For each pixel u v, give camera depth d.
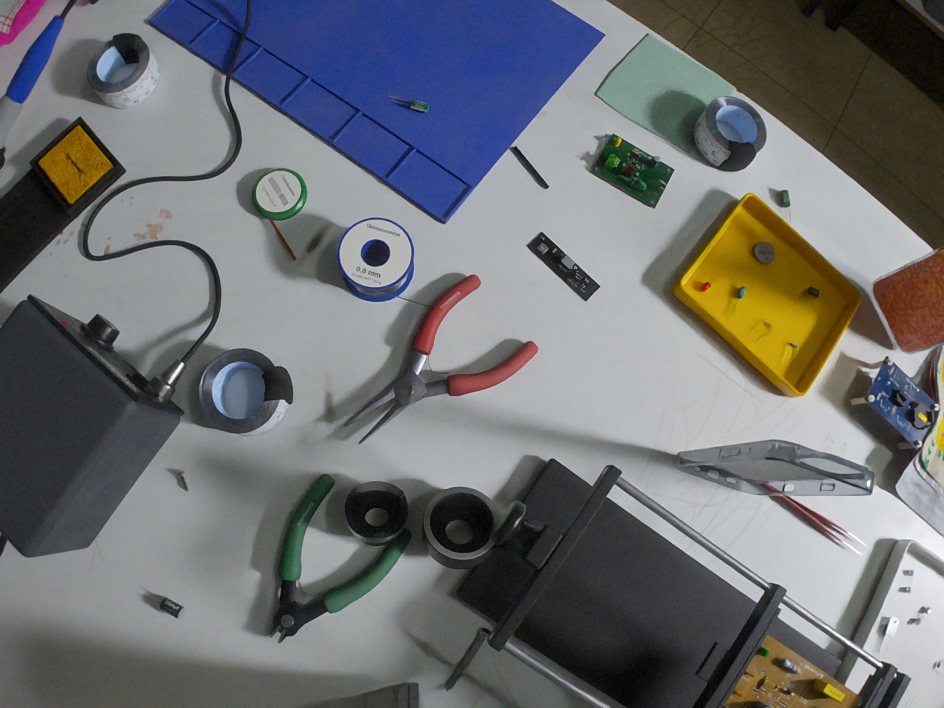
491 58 0.529
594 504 0.349
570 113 0.527
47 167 0.453
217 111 0.495
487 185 0.503
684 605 0.434
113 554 0.411
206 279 0.463
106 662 0.393
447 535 0.441
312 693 0.406
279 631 0.403
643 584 0.435
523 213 0.501
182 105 0.493
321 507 0.436
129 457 0.381
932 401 0.479
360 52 0.518
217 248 0.469
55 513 0.331
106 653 0.394
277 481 0.437
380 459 0.448
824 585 0.459
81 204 0.453
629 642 0.425
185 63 0.502
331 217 0.484
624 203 0.512
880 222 0.540
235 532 0.426
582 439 0.466
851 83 1.548
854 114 1.523
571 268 0.494
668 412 0.477
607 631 0.425
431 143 0.505
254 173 0.486
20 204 0.451
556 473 0.447
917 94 1.577
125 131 0.483
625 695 0.416
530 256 0.493
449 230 0.491
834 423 0.490
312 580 0.424
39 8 0.492
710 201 0.522
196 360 0.449
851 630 0.453
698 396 0.483
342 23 0.523
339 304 0.470
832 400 0.494
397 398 0.447
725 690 0.332
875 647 0.448
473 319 0.478
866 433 0.491
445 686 0.417
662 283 0.500
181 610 0.402
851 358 0.505
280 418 0.441
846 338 0.508
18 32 0.488
